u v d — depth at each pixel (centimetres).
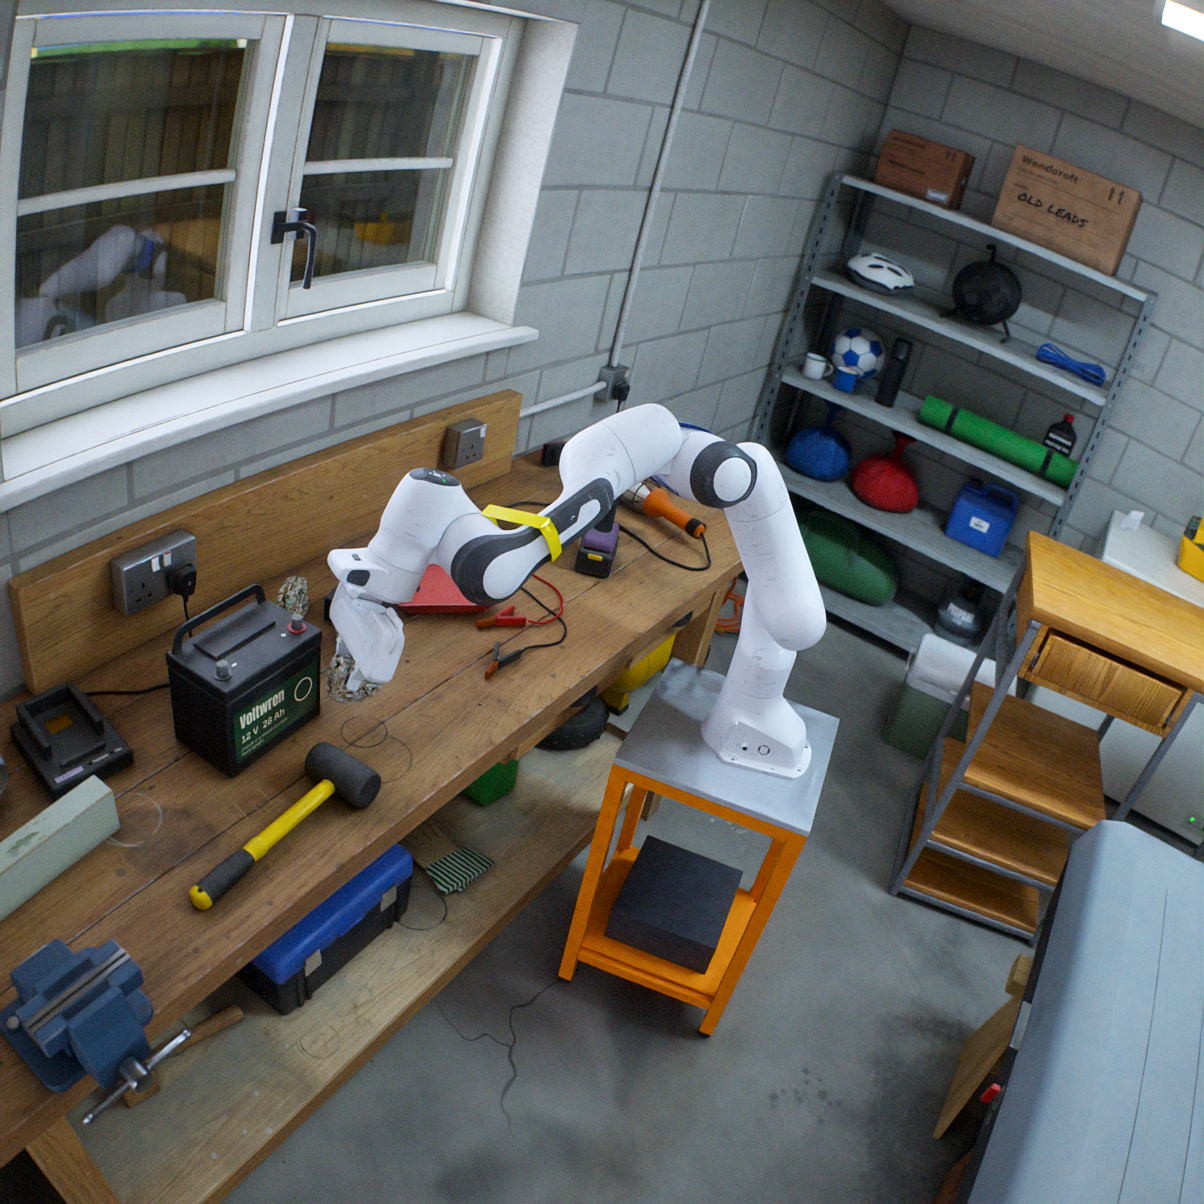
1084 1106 123.8
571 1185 173.4
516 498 207.0
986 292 303.3
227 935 101.3
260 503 148.9
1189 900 168.1
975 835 254.0
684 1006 218.0
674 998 219.3
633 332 244.6
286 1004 161.1
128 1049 78.9
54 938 92.1
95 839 104.0
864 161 326.9
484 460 205.0
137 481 127.1
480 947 198.6
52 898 96.2
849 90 281.3
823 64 254.5
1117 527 318.3
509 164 179.0
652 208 215.7
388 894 178.5
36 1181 134.4
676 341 269.6
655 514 210.5
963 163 285.4
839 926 250.6
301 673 127.0
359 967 177.9
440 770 133.7
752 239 278.3
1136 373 318.3
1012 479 316.7
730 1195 179.2
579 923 201.4
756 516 152.7
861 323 363.6
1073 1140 118.5
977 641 381.2
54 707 117.0
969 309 309.3
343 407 162.6
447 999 203.0
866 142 318.4
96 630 126.8
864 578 373.7
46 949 83.6
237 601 123.5
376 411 171.6
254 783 121.8
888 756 318.8
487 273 193.7
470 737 141.0
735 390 329.1
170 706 128.6
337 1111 172.4
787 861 175.8
